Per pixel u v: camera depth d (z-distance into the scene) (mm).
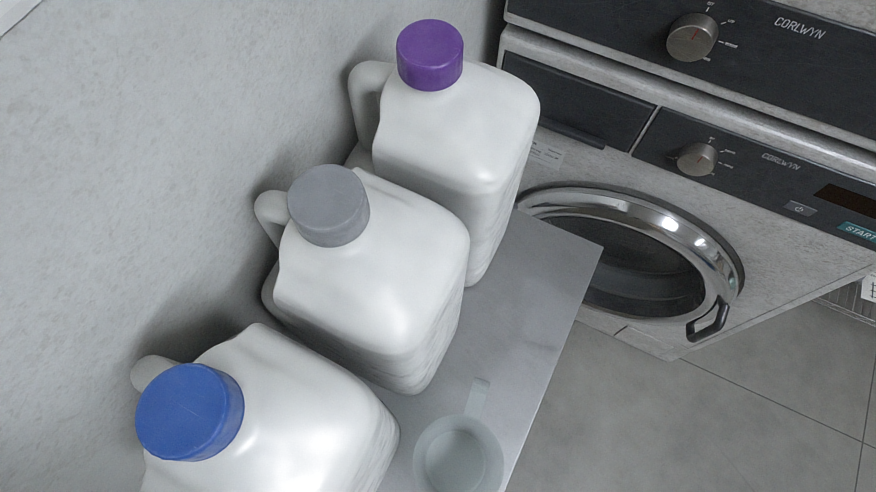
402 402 517
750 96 628
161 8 246
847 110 585
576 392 1487
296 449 276
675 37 585
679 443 1427
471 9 681
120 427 360
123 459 381
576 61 717
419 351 344
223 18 286
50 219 240
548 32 694
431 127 357
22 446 284
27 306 249
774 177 718
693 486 1382
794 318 1570
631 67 708
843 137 620
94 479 358
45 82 211
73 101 226
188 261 351
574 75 739
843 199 693
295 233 316
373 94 419
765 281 941
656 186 859
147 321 338
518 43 736
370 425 299
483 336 544
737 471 1396
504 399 517
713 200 821
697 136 720
